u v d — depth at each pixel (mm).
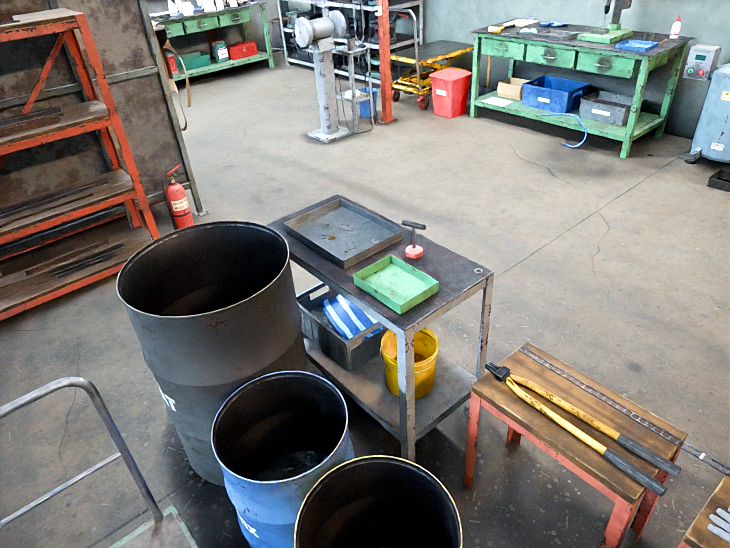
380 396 2123
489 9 5477
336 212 2257
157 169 3676
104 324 2949
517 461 2061
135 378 2581
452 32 5962
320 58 4698
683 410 2206
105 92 2823
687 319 2661
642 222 3451
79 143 3285
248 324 1647
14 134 2689
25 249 3407
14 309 2976
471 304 2875
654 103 4609
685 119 4470
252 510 1505
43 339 2876
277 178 4416
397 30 6600
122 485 2092
